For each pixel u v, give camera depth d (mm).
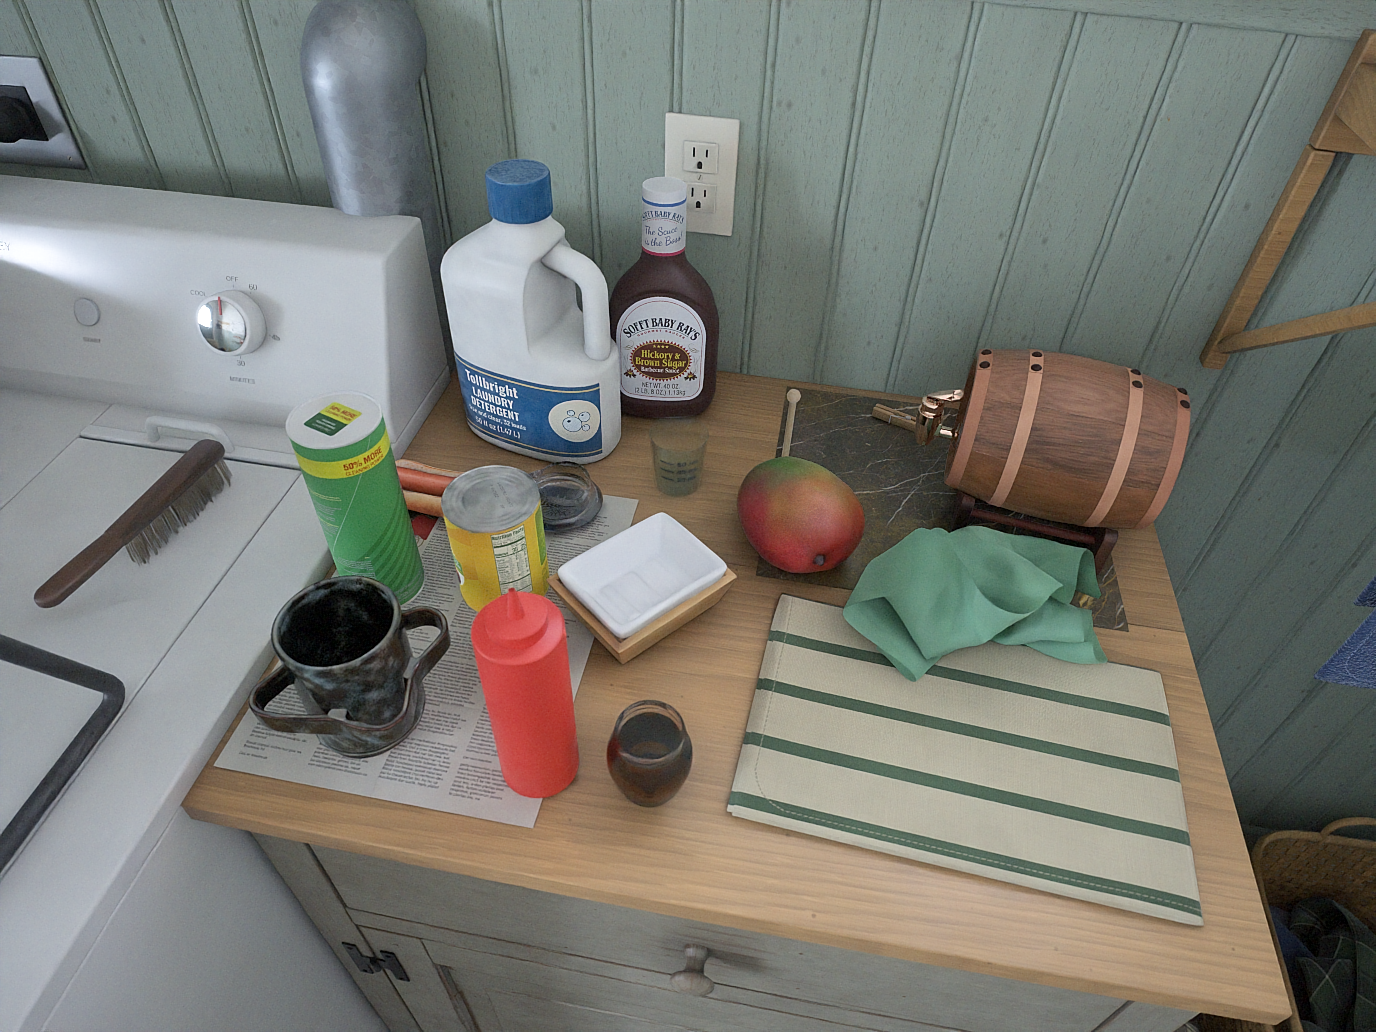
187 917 621
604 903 631
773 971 666
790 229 865
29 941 509
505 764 589
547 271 763
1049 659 707
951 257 856
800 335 946
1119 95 731
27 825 551
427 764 625
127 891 554
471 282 753
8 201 830
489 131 849
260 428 860
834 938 555
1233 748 1299
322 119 768
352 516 645
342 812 598
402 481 789
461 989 874
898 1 713
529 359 782
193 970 636
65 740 606
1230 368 883
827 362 963
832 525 715
